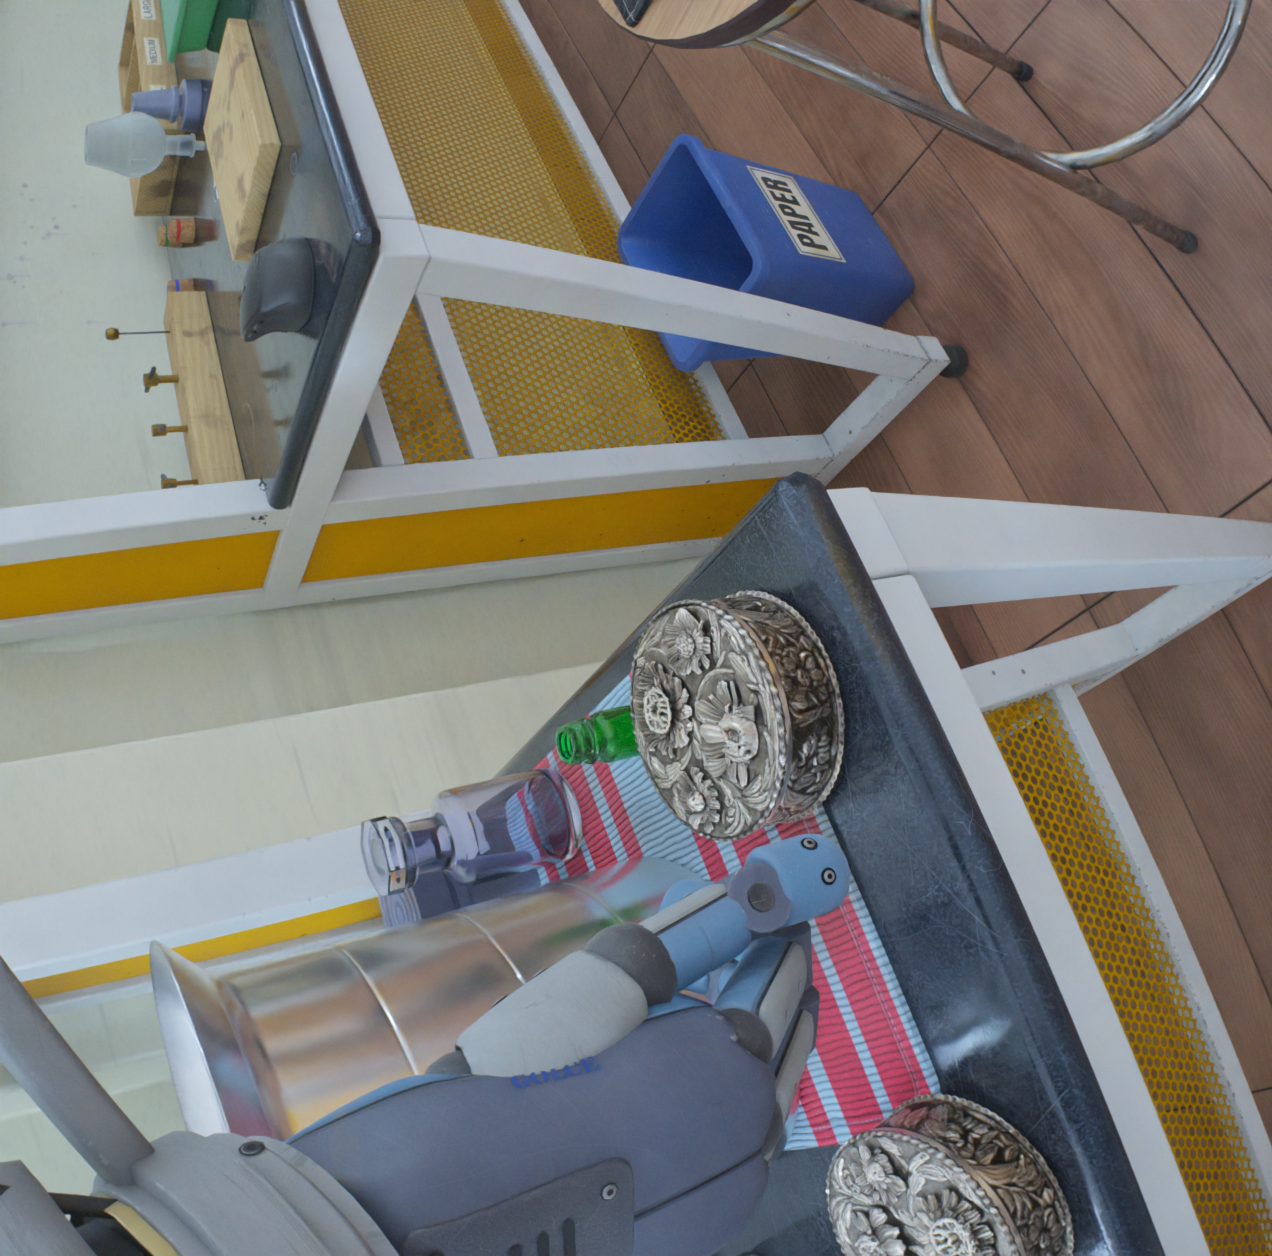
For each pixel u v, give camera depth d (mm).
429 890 510
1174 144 951
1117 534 570
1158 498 1043
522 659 1287
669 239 1327
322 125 737
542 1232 143
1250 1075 987
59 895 505
